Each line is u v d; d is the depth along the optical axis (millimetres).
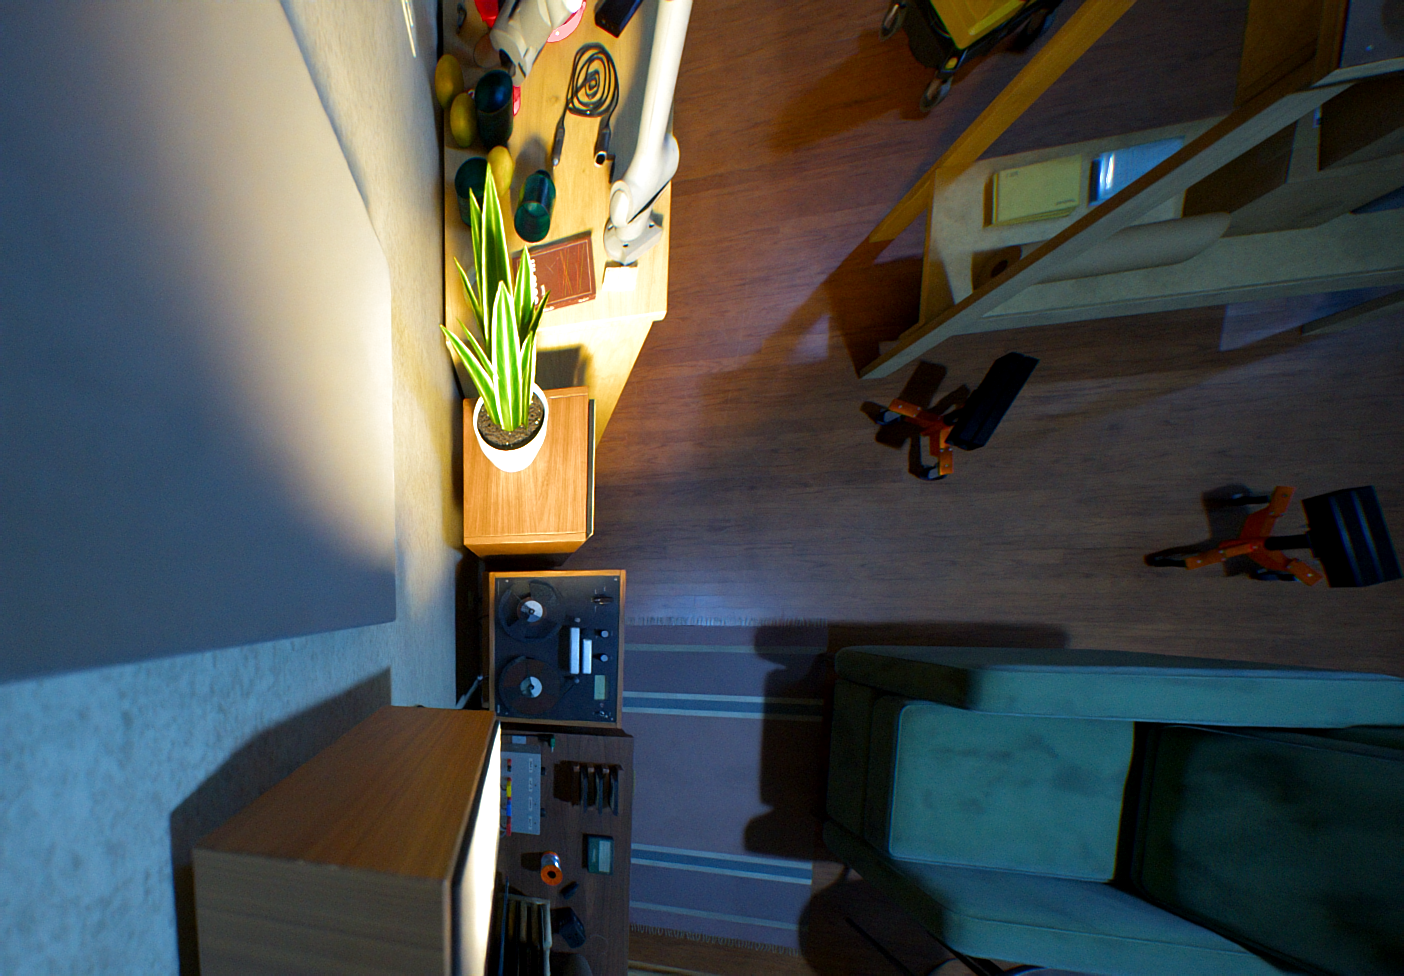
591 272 774
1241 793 831
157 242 168
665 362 1494
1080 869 1019
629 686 1608
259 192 231
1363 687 770
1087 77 1203
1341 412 1151
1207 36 1146
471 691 1400
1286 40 596
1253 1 623
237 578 216
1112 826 997
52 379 132
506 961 969
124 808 195
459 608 1143
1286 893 790
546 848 1020
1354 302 1129
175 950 225
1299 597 1198
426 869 179
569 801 998
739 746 1542
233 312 211
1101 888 1019
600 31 751
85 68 141
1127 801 986
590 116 761
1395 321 1116
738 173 1401
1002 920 932
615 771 960
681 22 483
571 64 765
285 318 256
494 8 751
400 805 236
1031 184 1053
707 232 1434
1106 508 1272
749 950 1598
